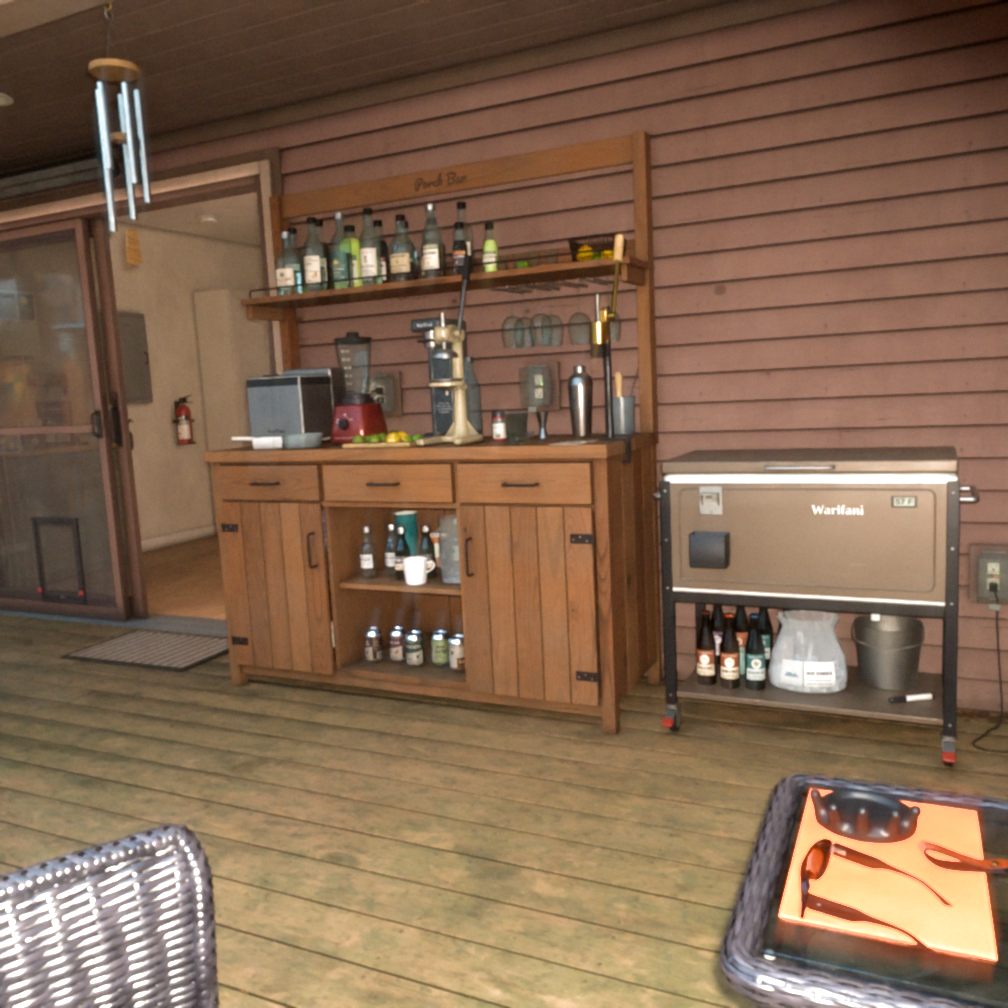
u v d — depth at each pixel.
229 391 7.107
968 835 1.196
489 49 3.161
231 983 1.699
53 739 3.000
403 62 3.244
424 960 1.738
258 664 3.377
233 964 1.756
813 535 2.507
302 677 3.331
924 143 2.707
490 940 1.791
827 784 1.383
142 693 3.430
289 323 3.709
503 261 3.012
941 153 2.686
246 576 3.345
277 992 1.667
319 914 1.910
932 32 2.660
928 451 2.566
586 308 3.244
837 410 2.921
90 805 2.490
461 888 1.982
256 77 3.322
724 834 2.158
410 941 1.800
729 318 3.032
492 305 3.411
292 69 3.259
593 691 2.783
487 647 2.928
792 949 1.414
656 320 3.144
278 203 3.639
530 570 2.820
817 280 2.895
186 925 1.019
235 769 2.680
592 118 3.144
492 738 2.817
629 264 2.866
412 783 2.523
